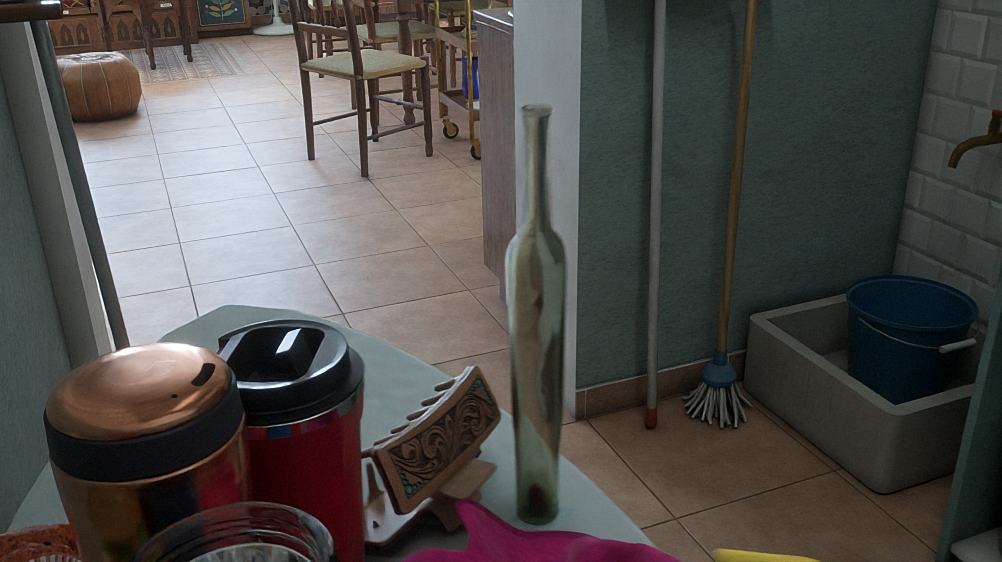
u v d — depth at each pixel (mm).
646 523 1888
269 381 470
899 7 2144
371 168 4100
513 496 574
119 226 3502
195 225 3497
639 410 2273
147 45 6084
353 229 3427
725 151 2110
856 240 2375
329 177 3995
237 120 4911
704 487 1992
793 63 2090
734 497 1959
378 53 4191
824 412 2066
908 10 2157
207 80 5839
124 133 4718
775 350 2195
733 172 2014
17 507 978
